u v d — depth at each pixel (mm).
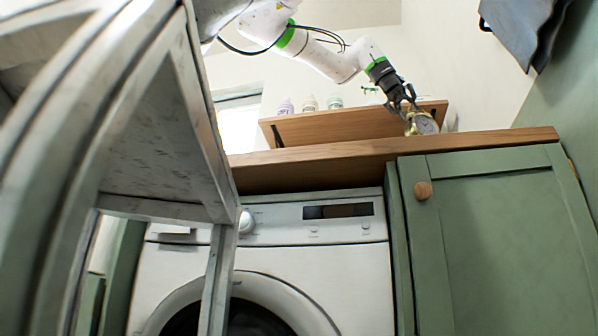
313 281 485
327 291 469
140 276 564
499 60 656
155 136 311
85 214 94
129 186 439
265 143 1440
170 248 590
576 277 284
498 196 407
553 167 391
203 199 371
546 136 423
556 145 411
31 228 63
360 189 565
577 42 325
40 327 59
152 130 301
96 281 484
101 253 539
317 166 544
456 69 1006
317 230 536
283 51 807
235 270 531
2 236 51
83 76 89
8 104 233
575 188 354
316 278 487
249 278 472
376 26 1846
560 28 333
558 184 376
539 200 377
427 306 342
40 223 68
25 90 230
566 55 368
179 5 171
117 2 129
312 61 894
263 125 1245
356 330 418
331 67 939
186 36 190
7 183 60
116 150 341
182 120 229
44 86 86
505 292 321
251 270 523
